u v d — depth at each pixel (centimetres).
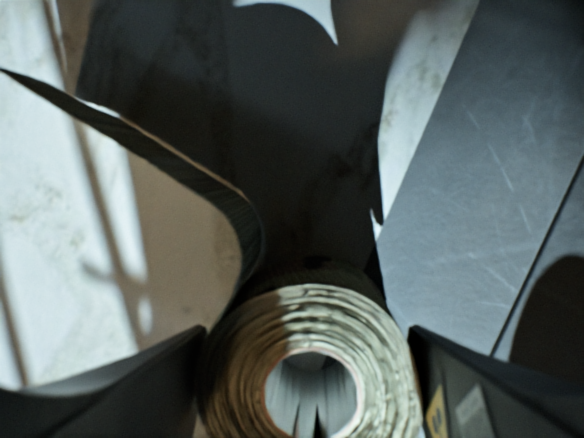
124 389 8.5
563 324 16.8
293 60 16.3
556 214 16.6
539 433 6.9
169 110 16.6
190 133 16.7
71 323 17.5
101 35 16.5
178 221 17.0
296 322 12.5
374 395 12.6
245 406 12.8
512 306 17.0
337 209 16.6
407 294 17.0
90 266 17.3
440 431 11.4
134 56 16.5
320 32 16.1
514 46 16.0
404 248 16.9
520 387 7.8
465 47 16.1
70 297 17.4
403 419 12.5
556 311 16.7
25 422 5.9
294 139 16.5
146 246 17.1
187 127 16.7
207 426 12.9
